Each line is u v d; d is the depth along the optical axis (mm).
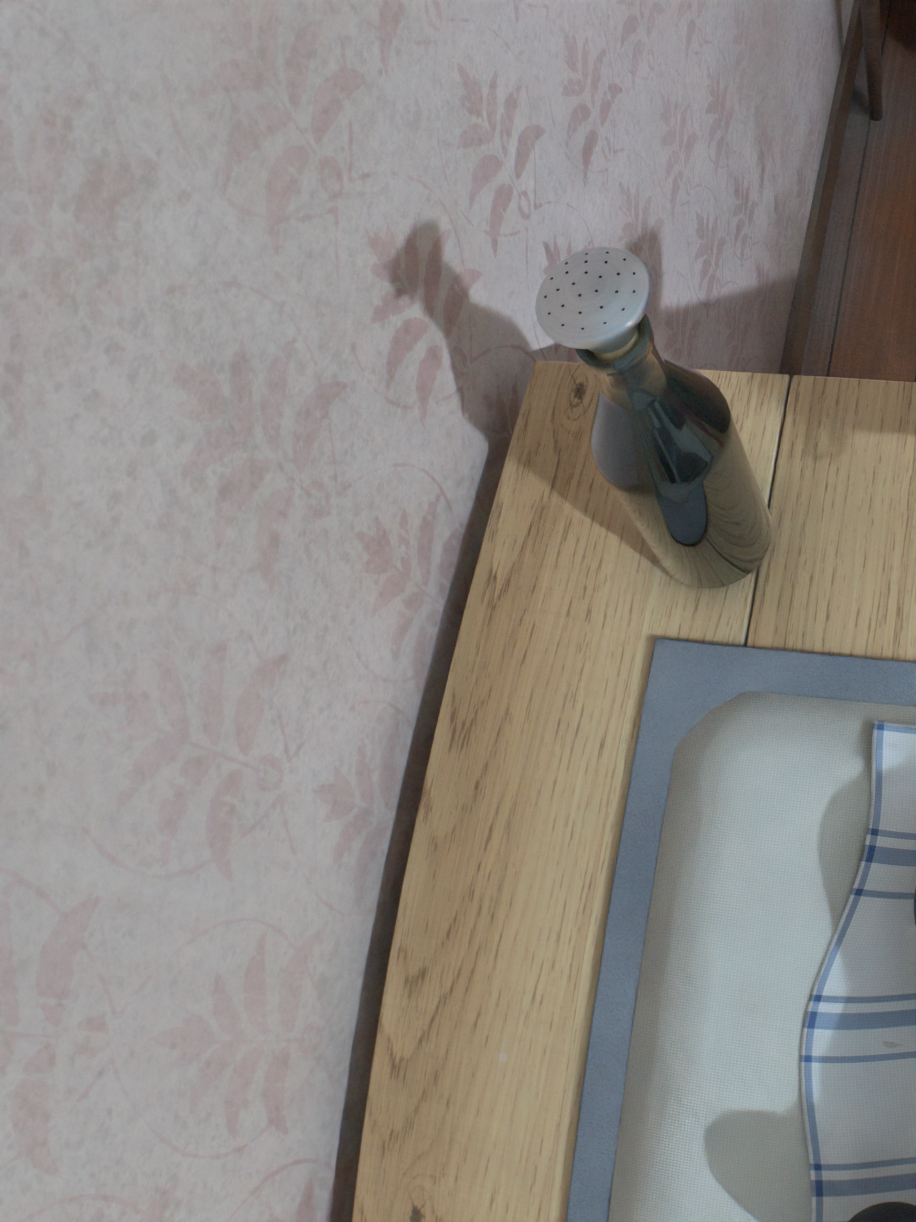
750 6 1066
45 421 259
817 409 566
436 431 518
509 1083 408
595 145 697
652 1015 419
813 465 550
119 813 290
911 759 466
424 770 514
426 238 490
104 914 277
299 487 401
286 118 367
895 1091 401
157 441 313
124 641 298
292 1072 375
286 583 394
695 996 422
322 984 407
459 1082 408
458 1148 393
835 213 1607
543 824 466
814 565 524
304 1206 366
